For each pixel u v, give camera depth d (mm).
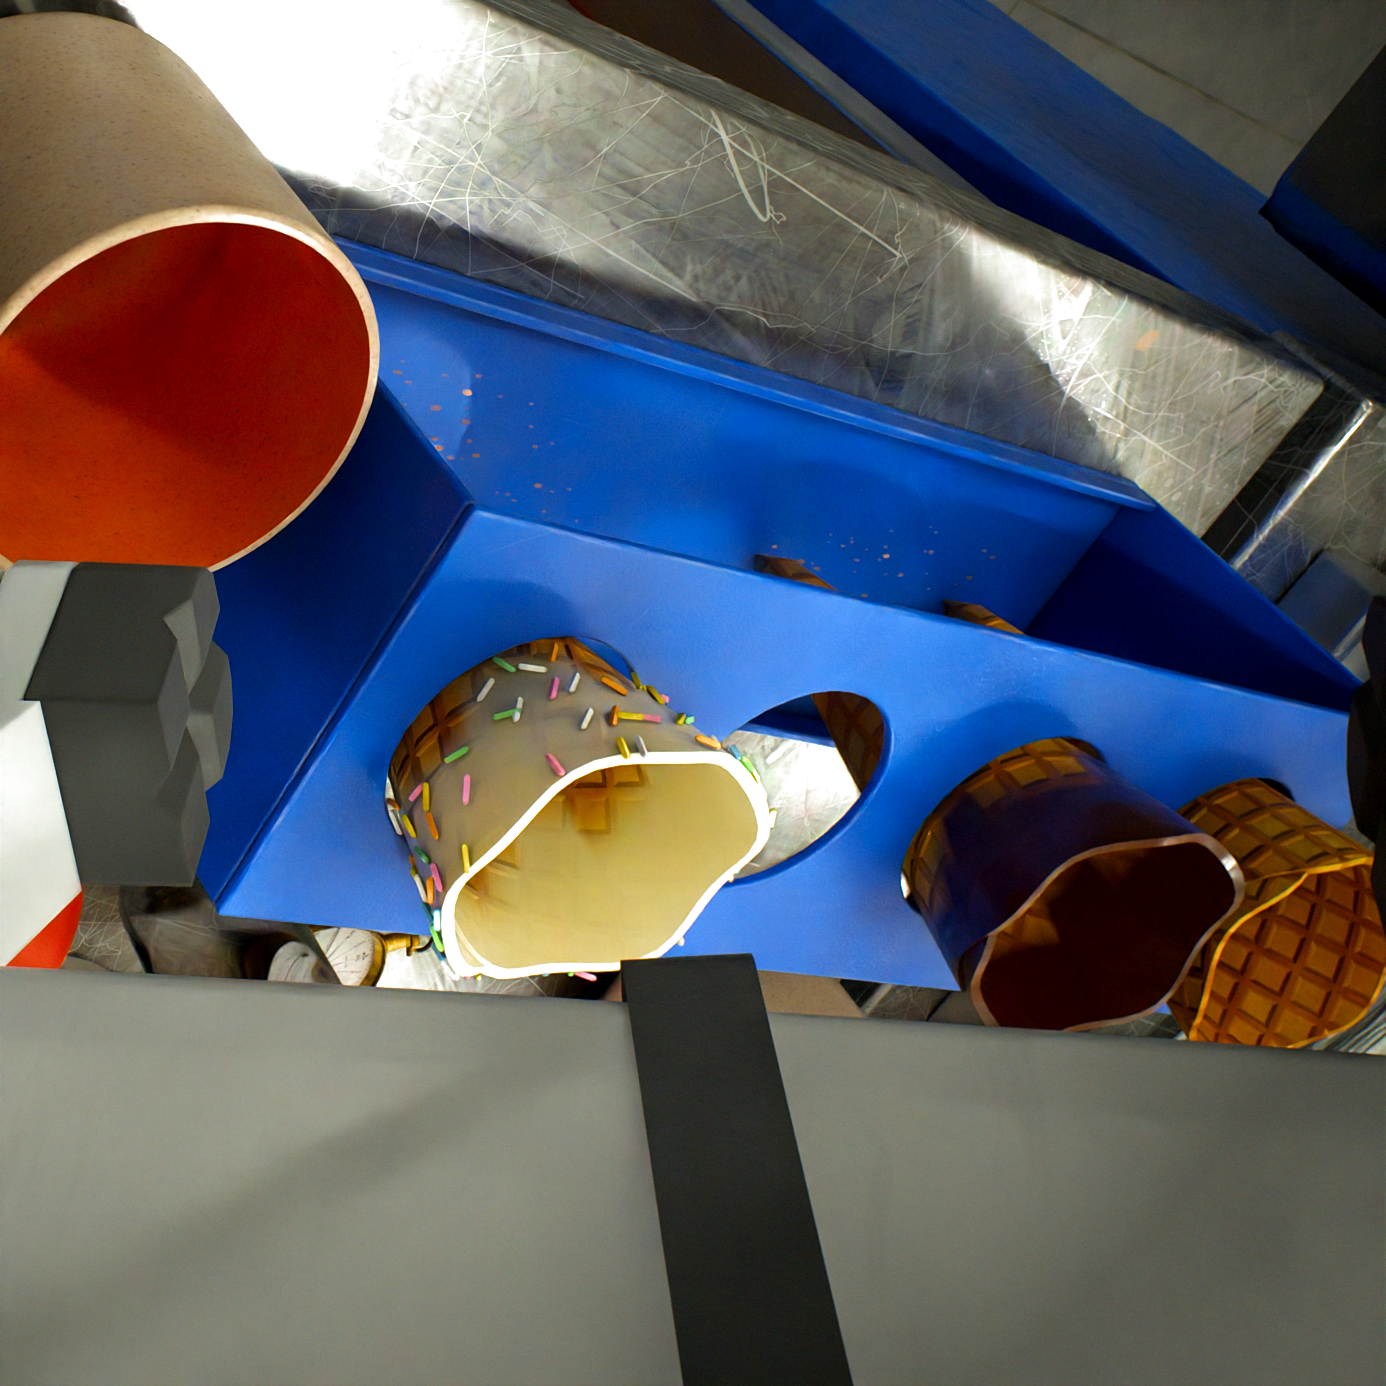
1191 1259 114
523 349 554
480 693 446
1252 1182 116
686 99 538
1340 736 593
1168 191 996
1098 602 683
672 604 463
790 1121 118
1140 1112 120
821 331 598
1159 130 1229
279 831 454
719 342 585
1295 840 569
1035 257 615
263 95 489
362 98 499
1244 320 710
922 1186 118
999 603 687
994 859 525
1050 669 527
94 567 179
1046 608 696
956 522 657
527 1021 129
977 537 665
